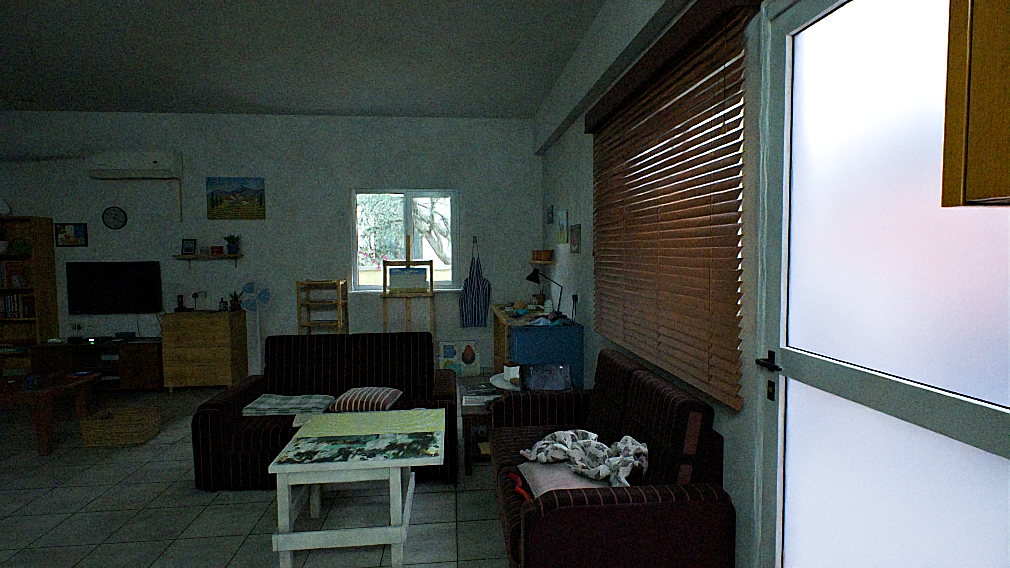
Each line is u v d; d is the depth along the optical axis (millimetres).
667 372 2546
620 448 2068
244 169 5578
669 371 2352
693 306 2104
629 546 1787
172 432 4082
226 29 3450
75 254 5453
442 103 5220
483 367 5955
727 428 1996
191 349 5205
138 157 5275
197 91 4757
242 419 3309
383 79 4478
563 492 1827
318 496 2733
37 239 5200
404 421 2759
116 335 5373
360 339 3713
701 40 2153
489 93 4905
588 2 3125
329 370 3666
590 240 3913
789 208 1623
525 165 5884
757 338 1760
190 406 4776
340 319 5377
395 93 4876
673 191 2277
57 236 5407
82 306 5390
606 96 3065
